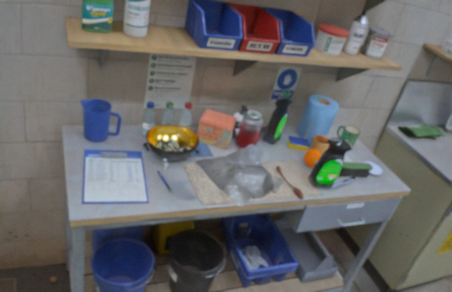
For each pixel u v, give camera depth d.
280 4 1.769
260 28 1.716
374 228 2.047
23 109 1.648
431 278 2.533
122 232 1.921
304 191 1.692
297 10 1.815
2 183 1.810
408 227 2.335
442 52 2.108
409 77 2.310
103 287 1.718
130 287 1.692
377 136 2.516
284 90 2.049
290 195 1.648
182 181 1.580
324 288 2.211
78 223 1.316
